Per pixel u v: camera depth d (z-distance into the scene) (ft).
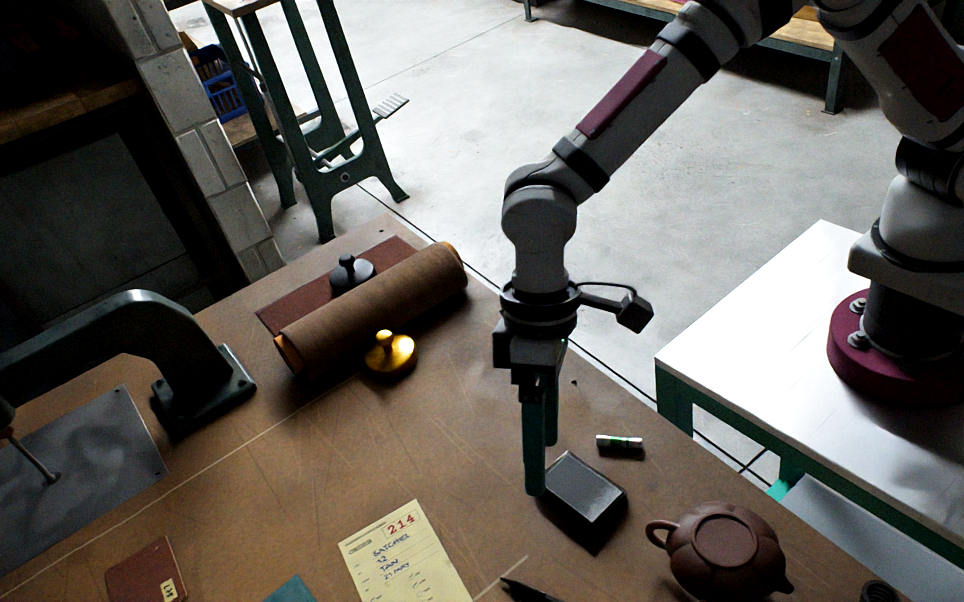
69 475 3.356
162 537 2.996
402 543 2.784
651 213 8.781
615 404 3.100
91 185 7.370
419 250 4.172
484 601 2.565
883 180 8.468
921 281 2.606
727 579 2.249
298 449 3.226
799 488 4.635
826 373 3.095
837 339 3.024
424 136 11.233
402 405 3.308
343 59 8.623
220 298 9.025
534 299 2.022
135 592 2.837
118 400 3.670
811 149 9.169
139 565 2.924
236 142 10.513
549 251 1.955
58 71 7.345
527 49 12.929
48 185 7.158
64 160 7.140
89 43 7.928
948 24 10.306
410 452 3.102
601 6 13.746
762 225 8.254
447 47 13.622
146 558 2.941
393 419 3.256
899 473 2.711
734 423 3.143
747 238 8.134
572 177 1.911
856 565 2.446
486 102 11.711
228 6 7.694
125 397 3.678
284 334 3.461
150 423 3.511
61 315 7.763
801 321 3.332
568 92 11.464
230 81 12.080
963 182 2.377
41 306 7.612
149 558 2.938
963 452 2.735
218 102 11.179
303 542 2.871
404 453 3.104
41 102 6.868
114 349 3.188
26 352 3.018
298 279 4.166
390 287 3.606
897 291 2.742
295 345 3.410
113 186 7.490
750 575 2.247
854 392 3.001
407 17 15.124
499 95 11.811
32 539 3.129
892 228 2.644
